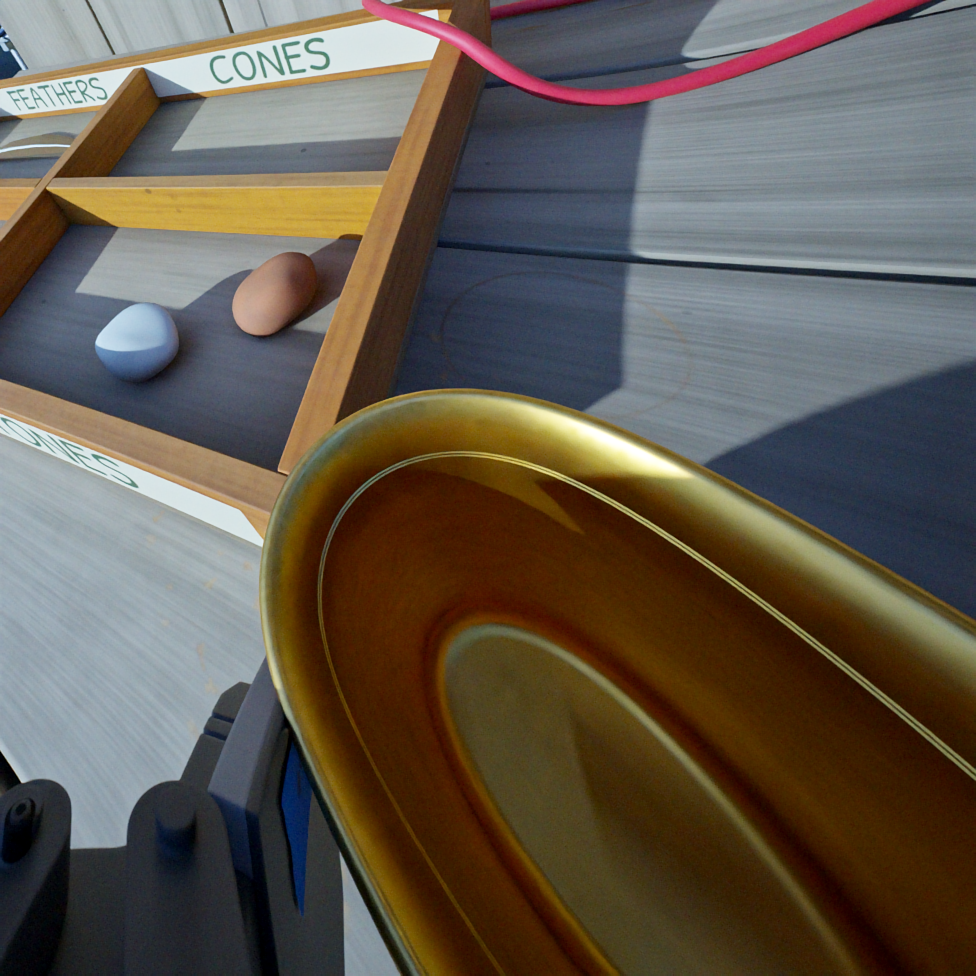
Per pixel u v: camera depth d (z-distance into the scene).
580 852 0.131
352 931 0.146
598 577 0.122
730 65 0.248
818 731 0.105
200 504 0.182
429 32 0.267
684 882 0.128
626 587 0.118
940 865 0.102
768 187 0.215
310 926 0.090
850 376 0.176
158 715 0.176
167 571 0.201
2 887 0.075
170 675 0.181
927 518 0.159
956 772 0.092
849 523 0.159
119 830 0.167
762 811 0.128
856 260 0.194
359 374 0.178
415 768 0.114
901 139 0.216
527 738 0.137
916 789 0.097
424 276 0.234
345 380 0.172
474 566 0.140
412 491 0.127
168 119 0.419
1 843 0.078
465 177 0.268
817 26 0.246
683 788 0.132
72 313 0.309
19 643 0.207
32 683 0.197
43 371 0.287
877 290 0.188
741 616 0.102
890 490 0.162
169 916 0.071
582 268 0.215
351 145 0.307
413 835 0.094
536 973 0.099
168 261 0.305
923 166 0.209
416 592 0.141
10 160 0.491
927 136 0.215
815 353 0.180
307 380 0.220
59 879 0.076
